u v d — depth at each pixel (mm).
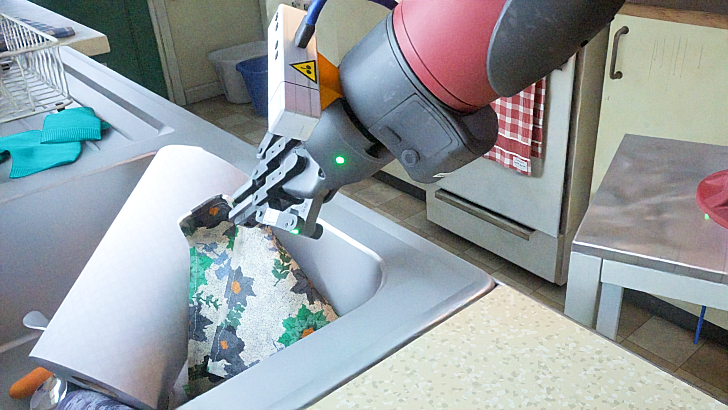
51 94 1031
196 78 3709
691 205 844
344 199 635
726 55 1375
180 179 607
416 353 435
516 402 391
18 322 731
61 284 751
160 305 557
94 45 1350
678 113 1504
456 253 2164
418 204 2481
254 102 3422
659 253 753
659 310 1814
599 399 389
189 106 3672
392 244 559
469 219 2093
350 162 428
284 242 673
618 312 1185
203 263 572
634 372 406
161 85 3592
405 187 2558
